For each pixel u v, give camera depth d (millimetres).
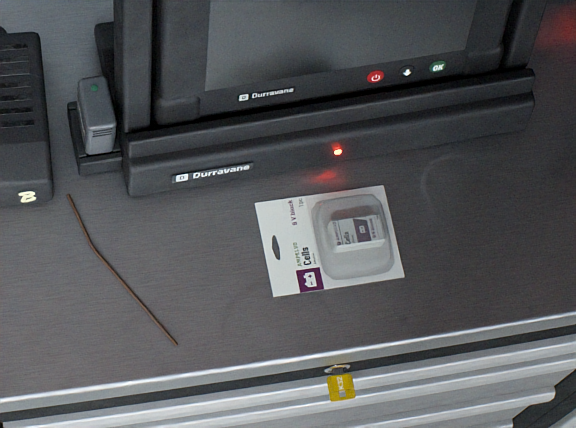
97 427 1328
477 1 1200
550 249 1273
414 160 1307
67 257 1271
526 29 1239
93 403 1286
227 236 1279
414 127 1274
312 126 1265
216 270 1266
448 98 1268
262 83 1236
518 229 1281
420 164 1306
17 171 1258
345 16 1185
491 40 1244
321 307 1253
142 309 1252
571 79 1340
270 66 1219
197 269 1267
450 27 1219
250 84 1235
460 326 1245
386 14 1192
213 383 1282
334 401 1287
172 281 1262
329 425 1548
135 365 1233
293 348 1238
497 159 1308
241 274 1265
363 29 1202
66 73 1341
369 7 1181
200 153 1258
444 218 1285
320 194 1293
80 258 1271
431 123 1274
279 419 1476
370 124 1269
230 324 1247
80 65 1344
